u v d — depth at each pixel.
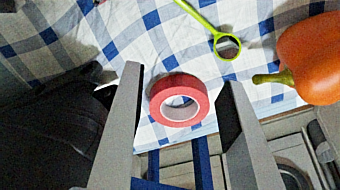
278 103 0.309
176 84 0.259
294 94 0.297
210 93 0.293
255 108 0.314
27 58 0.249
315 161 1.597
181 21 0.229
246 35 0.241
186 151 1.949
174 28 0.234
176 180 1.947
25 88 0.278
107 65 0.261
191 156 2.000
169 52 0.252
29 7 0.211
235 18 0.229
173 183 1.939
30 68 0.257
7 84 0.273
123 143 0.089
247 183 0.098
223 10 0.223
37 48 0.242
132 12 0.222
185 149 1.930
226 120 0.124
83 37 0.237
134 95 0.107
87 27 0.229
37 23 0.223
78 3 0.213
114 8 0.218
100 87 0.281
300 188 1.521
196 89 0.260
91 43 0.242
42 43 0.238
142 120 0.321
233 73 0.274
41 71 0.261
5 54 0.243
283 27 0.236
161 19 0.227
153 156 1.118
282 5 0.220
